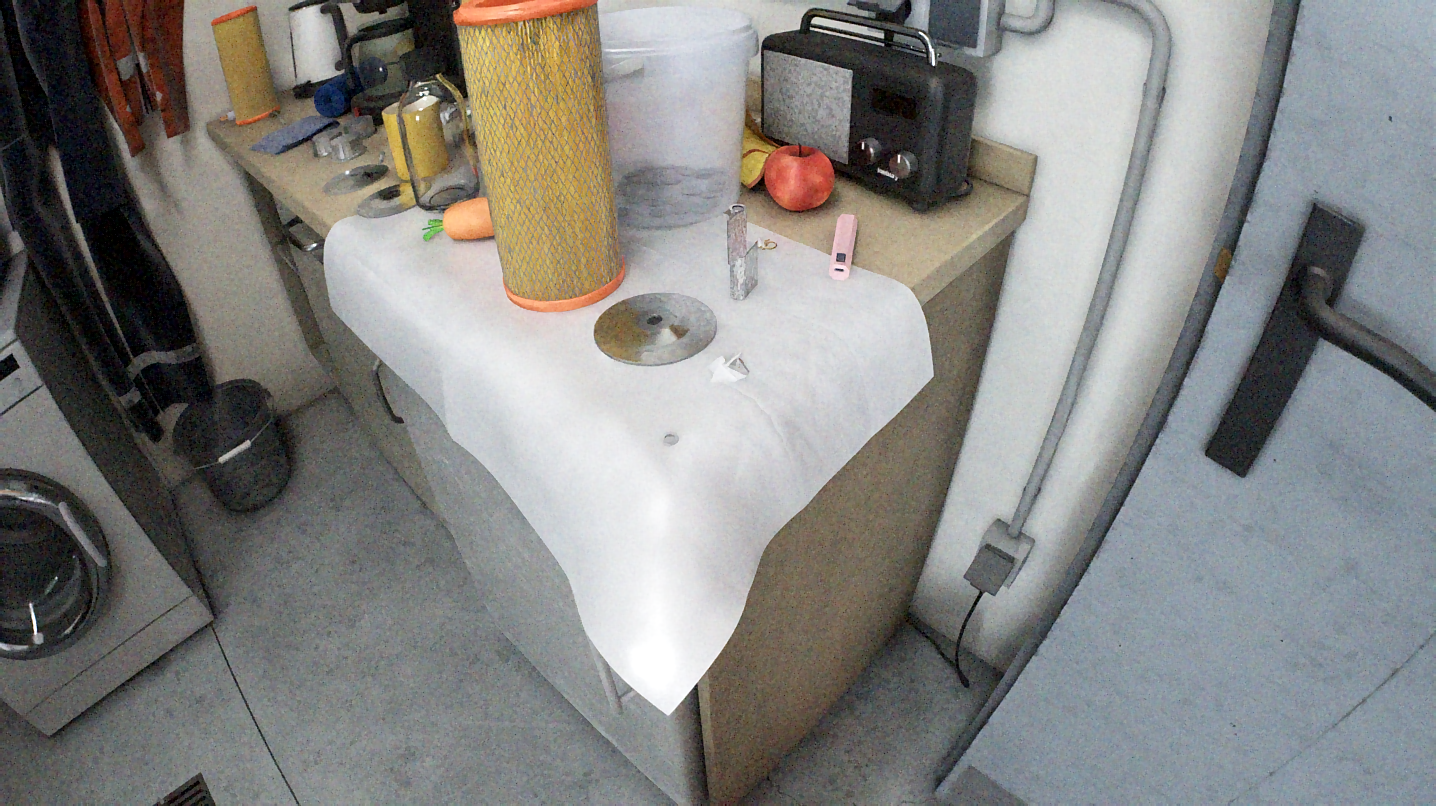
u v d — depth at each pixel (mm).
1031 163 726
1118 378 790
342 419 1860
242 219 1534
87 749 1016
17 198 922
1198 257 639
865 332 556
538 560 775
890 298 583
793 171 677
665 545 430
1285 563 426
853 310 567
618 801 1077
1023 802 852
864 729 1165
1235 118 534
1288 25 293
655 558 428
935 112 627
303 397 1901
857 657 1148
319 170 928
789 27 876
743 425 477
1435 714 317
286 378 1832
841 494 703
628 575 434
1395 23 215
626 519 441
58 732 1027
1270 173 332
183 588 1223
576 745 1160
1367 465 344
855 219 669
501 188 522
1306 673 433
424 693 1232
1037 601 1074
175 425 1485
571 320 574
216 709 1156
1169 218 645
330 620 1352
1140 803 663
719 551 447
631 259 647
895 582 1082
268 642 1297
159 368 1494
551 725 1190
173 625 1227
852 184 769
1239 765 523
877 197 742
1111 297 747
